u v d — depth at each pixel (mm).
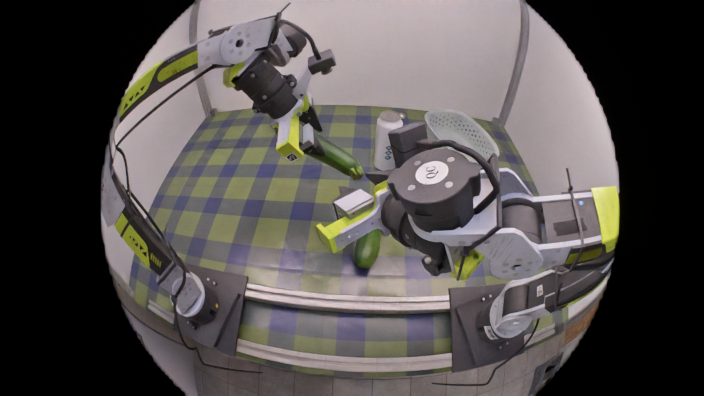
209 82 826
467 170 171
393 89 889
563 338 977
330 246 266
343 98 931
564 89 457
